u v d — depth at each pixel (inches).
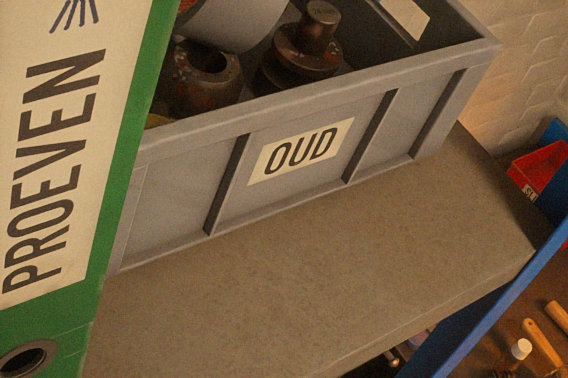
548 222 26.10
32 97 10.28
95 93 10.97
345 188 24.30
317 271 22.10
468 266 23.84
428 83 22.66
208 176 19.50
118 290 19.89
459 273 23.57
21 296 13.61
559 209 25.77
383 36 25.70
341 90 19.47
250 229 22.30
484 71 23.47
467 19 23.10
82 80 10.62
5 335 14.26
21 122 10.50
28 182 11.50
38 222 12.36
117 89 11.19
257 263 21.67
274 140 20.06
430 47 24.40
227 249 21.66
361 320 21.52
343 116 21.21
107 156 12.19
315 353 20.47
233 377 19.37
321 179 23.22
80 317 15.43
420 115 23.92
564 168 25.20
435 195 25.27
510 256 24.62
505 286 28.37
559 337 62.45
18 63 9.68
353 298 21.89
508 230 25.29
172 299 20.21
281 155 20.79
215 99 22.98
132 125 12.02
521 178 69.15
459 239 24.41
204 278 20.88
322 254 22.51
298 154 21.28
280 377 19.75
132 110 11.75
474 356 58.89
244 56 25.94
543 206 26.22
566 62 69.82
